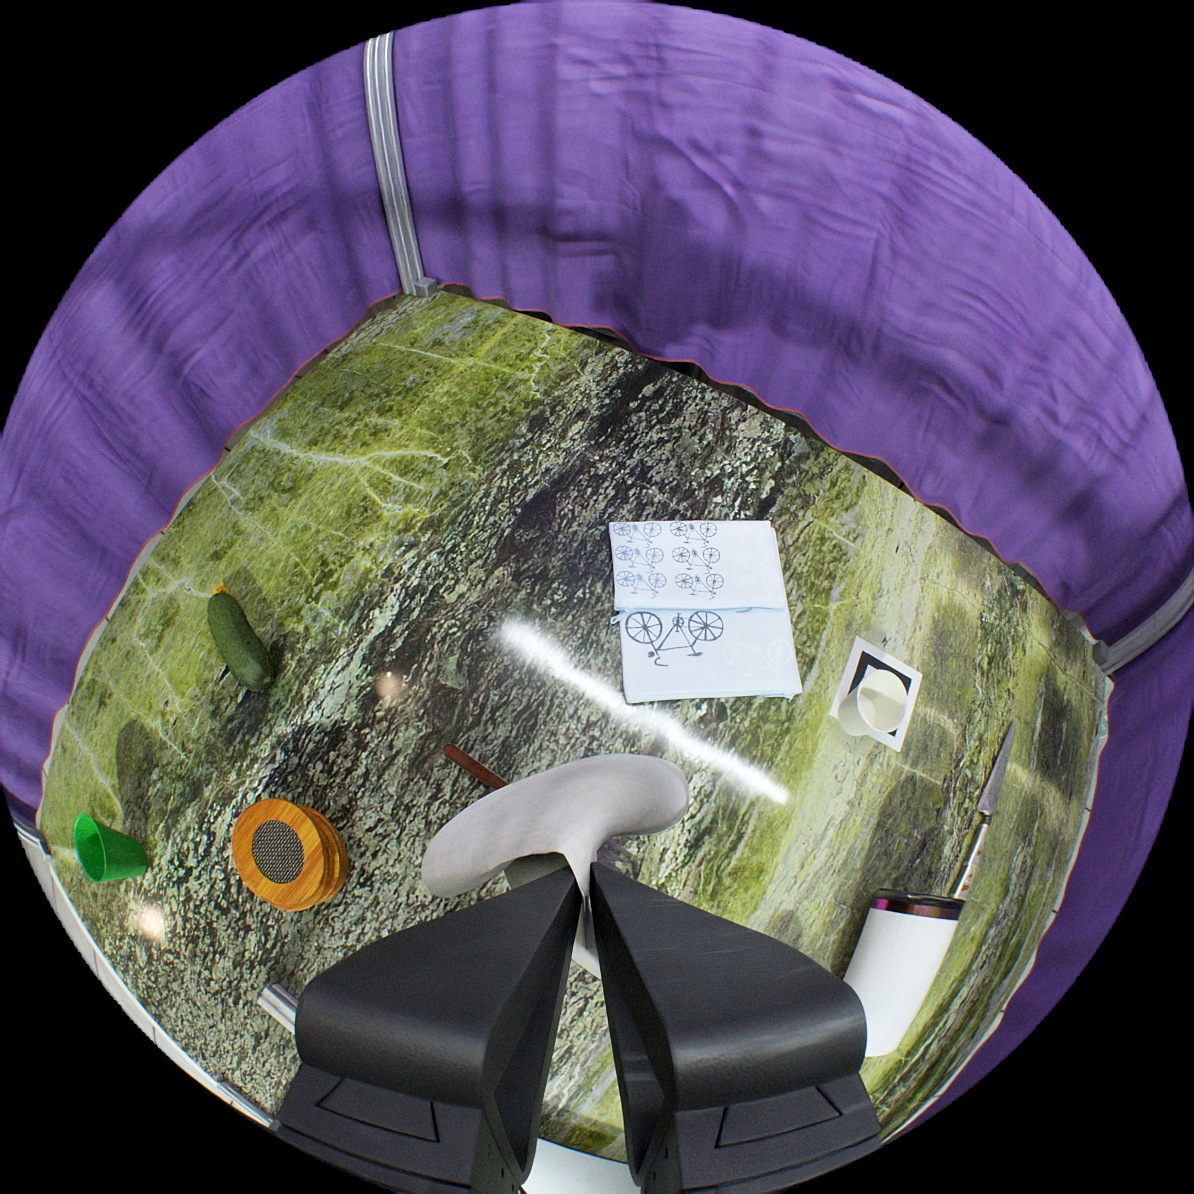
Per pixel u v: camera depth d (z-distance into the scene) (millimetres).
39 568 377
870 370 523
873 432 607
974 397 458
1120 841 319
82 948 742
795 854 460
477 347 716
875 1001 322
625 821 133
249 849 386
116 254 251
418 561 575
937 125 185
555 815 120
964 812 467
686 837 469
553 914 72
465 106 426
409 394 677
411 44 294
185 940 384
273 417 669
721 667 522
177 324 450
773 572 558
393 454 635
